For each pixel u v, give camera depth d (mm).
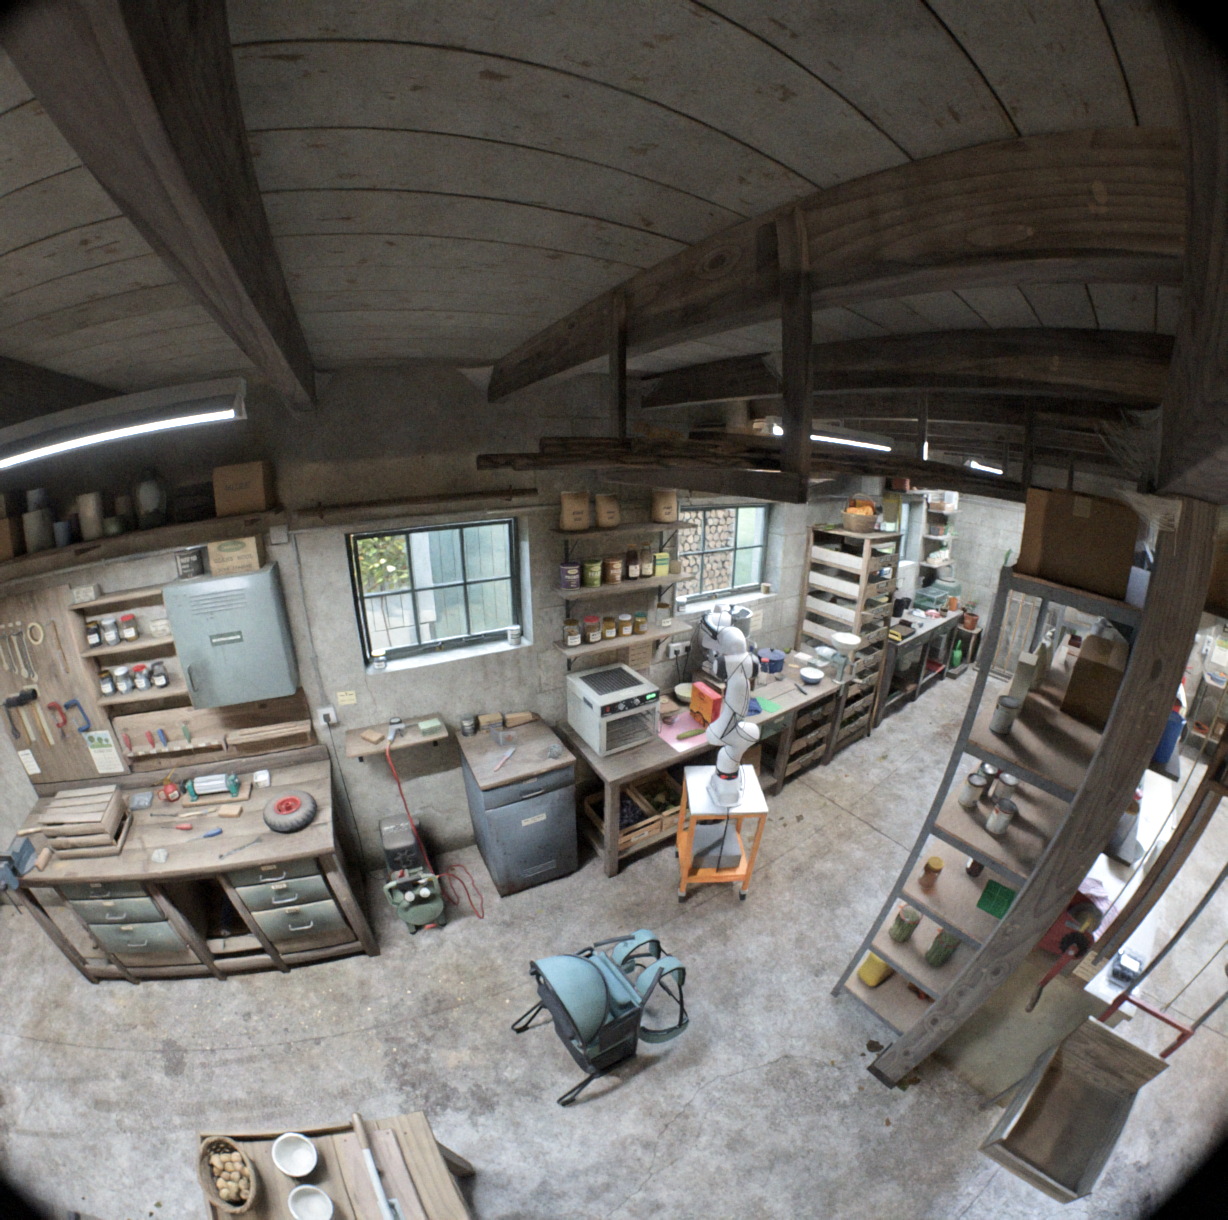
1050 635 1386
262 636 1655
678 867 2518
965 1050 964
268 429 1662
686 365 2082
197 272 363
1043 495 878
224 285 423
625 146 470
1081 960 677
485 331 1453
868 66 238
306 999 1479
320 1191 379
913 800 2823
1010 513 4330
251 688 1669
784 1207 640
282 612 1789
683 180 554
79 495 1145
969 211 347
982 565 4767
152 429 717
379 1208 390
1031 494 909
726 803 2101
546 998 1307
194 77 131
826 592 3675
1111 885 938
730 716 2062
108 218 316
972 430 2266
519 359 1685
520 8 215
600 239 784
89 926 1010
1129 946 659
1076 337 700
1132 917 564
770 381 1696
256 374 1551
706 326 844
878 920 1391
